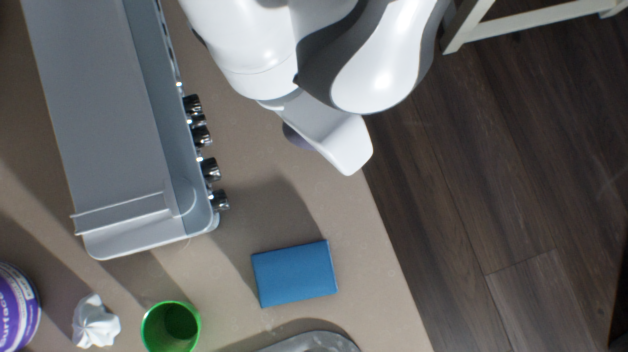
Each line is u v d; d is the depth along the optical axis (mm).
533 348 1769
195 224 726
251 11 593
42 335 926
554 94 1791
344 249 917
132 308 923
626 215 1774
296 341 911
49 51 725
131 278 925
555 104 1790
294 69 678
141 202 718
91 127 724
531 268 1777
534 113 1791
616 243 1772
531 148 1788
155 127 729
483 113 1795
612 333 1764
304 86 579
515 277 1777
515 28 1665
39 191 933
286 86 690
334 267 917
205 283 921
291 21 595
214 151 928
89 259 928
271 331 916
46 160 934
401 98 581
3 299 829
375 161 1799
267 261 901
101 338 895
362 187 920
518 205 1784
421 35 536
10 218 933
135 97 729
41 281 929
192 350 919
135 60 732
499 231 1783
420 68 563
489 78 1798
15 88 939
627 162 1779
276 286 899
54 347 925
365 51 533
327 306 915
